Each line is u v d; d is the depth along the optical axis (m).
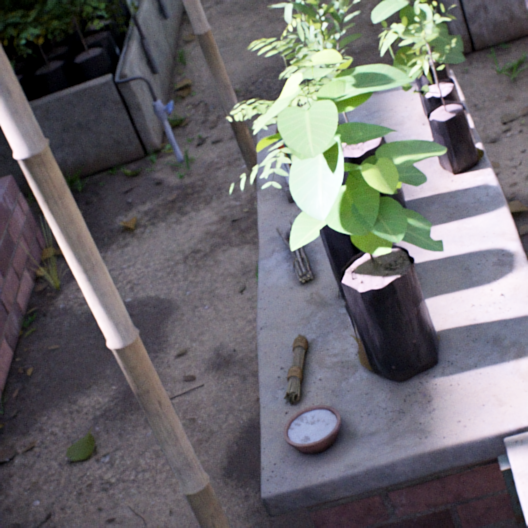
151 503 3.149
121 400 3.612
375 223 1.944
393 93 3.275
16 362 4.026
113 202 4.845
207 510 1.889
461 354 2.204
